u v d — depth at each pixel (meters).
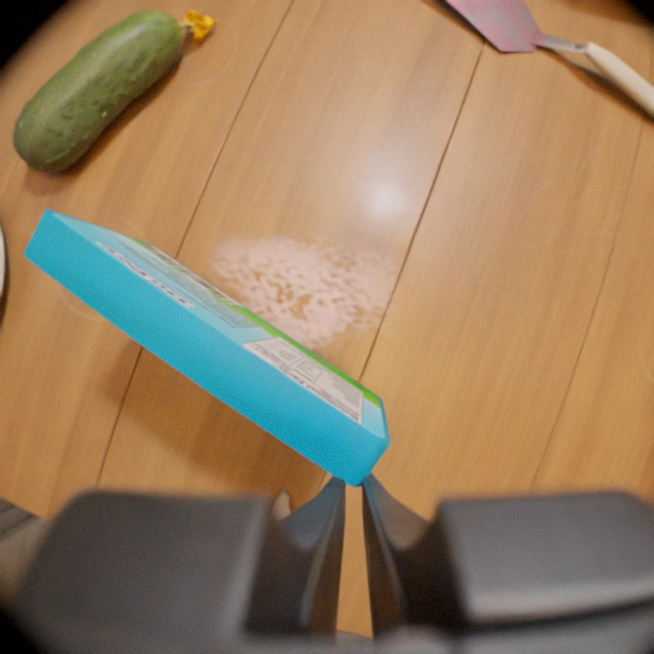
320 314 0.265
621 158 0.280
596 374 0.279
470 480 0.272
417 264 0.269
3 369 0.250
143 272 0.132
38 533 0.962
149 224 0.257
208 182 0.260
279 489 0.263
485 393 0.273
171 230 0.258
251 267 0.261
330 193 0.265
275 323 0.262
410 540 0.066
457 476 0.272
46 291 0.252
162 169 0.257
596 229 0.278
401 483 0.269
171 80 0.257
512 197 0.274
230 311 0.164
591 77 0.279
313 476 0.265
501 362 0.273
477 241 0.272
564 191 0.277
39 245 0.124
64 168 0.242
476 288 0.272
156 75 0.239
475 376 0.272
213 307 0.151
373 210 0.267
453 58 0.271
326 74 0.265
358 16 0.266
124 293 0.123
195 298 0.146
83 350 0.254
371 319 0.267
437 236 0.270
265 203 0.262
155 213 0.257
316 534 0.072
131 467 0.257
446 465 0.271
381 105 0.267
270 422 0.123
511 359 0.274
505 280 0.274
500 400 0.273
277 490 0.263
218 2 0.259
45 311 0.252
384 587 0.067
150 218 0.257
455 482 0.271
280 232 0.263
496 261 0.273
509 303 0.274
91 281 0.124
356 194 0.266
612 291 0.279
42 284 0.252
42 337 0.252
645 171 0.282
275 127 0.263
